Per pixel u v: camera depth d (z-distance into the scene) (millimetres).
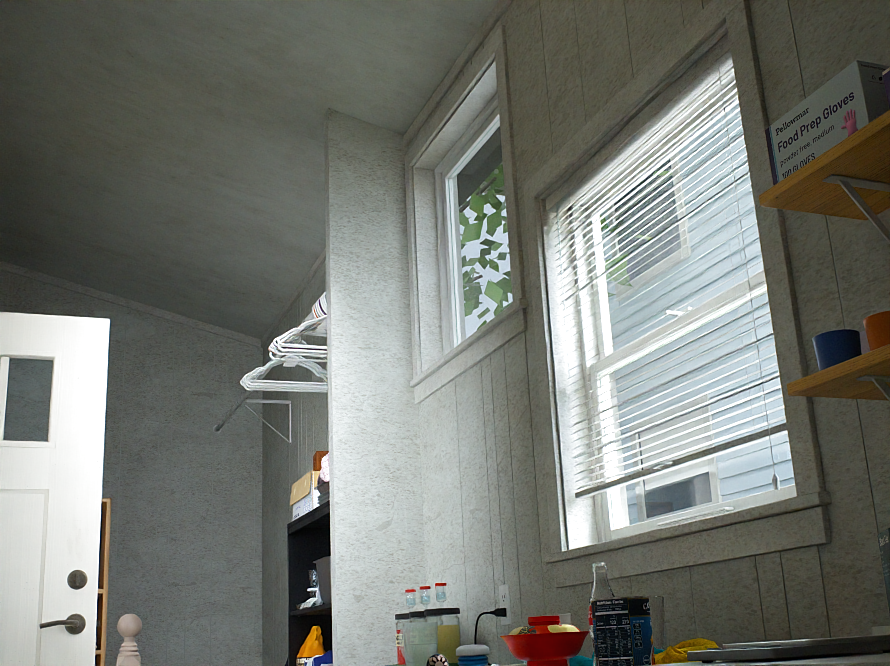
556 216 2885
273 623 5768
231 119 4181
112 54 3902
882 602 1632
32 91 4255
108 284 6139
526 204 2953
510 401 3003
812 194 1606
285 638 5474
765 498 2063
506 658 2919
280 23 3546
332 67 3729
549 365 2769
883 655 1133
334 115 3976
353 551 3508
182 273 5772
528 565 2826
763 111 1981
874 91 1475
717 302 2255
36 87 4220
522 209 3008
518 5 3124
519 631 1534
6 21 3822
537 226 2886
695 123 2274
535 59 2987
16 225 5575
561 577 2622
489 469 3114
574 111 2738
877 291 1686
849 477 1719
